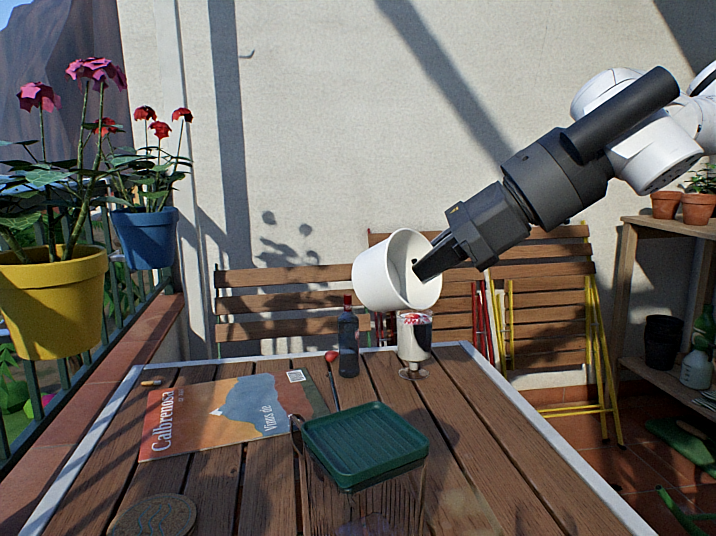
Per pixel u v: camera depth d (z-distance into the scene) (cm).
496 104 186.4
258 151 177.6
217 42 167.2
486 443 69.8
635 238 194.1
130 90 166.7
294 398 82.5
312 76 174.3
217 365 97.9
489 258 49.0
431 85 181.2
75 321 66.4
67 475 64.6
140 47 164.1
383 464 43.4
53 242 70.1
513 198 50.5
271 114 175.3
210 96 170.9
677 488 166.7
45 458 85.1
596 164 46.9
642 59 190.8
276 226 184.9
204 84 169.7
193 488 61.6
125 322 130.7
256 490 61.0
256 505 58.4
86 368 103.3
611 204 203.4
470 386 86.5
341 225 188.6
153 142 171.6
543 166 47.9
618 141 46.4
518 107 188.0
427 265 54.0
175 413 78.4
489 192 53.2
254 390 85.5
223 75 169.9
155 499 58.6
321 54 173.0
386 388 86.3
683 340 223.3
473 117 186.3
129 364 122.1
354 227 189.5
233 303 139.3
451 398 82.5
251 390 85.5
